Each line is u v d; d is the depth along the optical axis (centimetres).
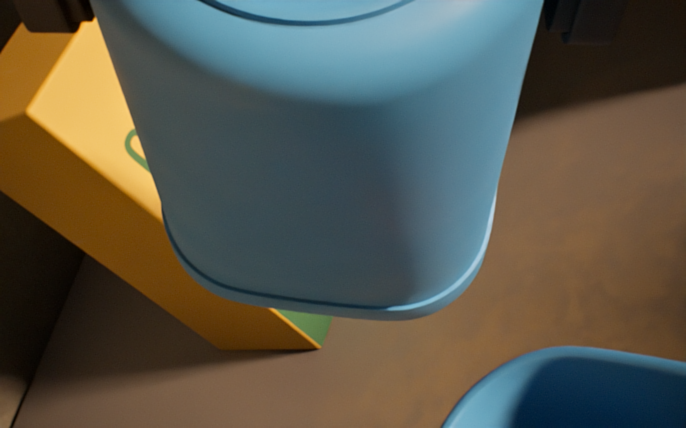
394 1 8.1
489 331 27.3
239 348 34.2
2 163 27.4
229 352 34.8
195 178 11.4
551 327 25.9
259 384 32.5
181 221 14.2
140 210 26.9
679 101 28.0
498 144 11.7
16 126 25.1
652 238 25.6
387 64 8.2
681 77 28.5
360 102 8.4
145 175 26.8
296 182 10.5
